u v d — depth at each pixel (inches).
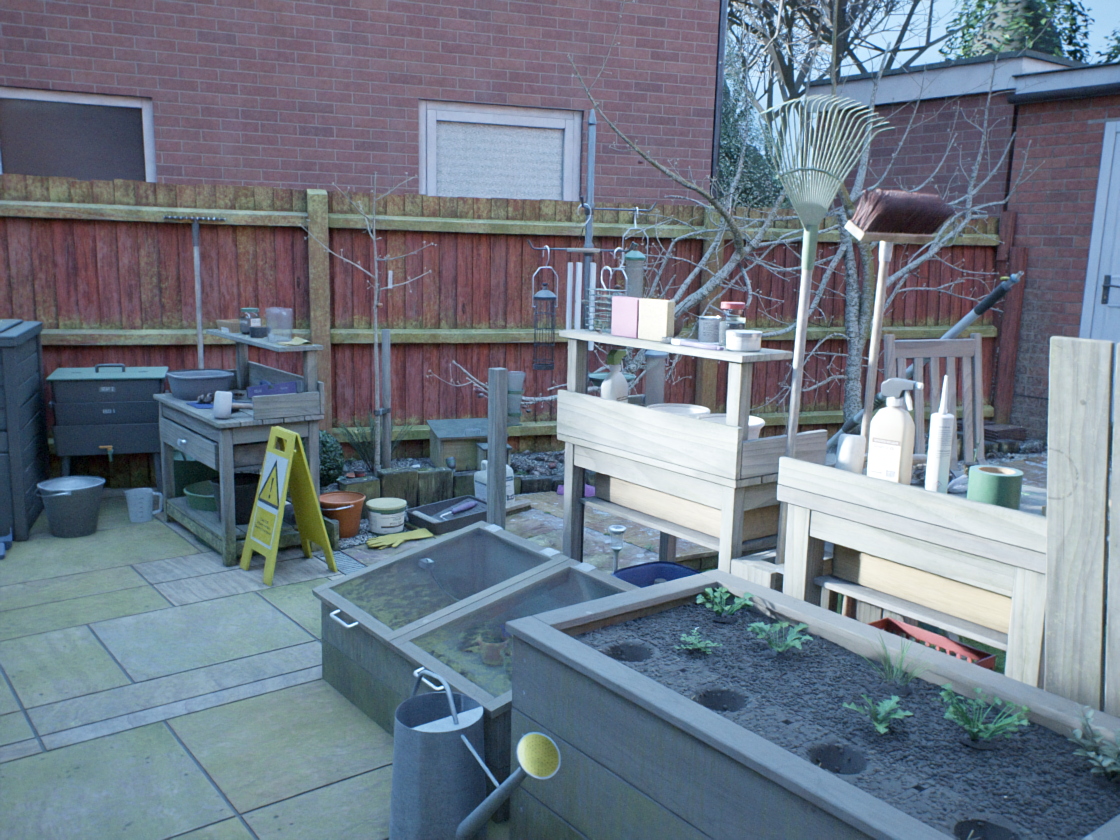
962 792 66.94
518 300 238.54
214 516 180.53
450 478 205.86
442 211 228.85
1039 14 504.01
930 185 302.59
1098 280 265.60
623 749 77.51
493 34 274.75
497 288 236.23
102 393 193.42
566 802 84.17
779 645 89.98
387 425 207.10
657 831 75.11
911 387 95.49
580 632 91.55
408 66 268.98
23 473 177.81
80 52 244.18
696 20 292.82
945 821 63.25
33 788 100.97
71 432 192.44
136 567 166.85
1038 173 275.18
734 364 103.75
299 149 263.70
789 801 64.52
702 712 72.27
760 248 257.31
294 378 180.19
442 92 272.98
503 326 238.52
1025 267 279.37
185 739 110.87
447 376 236.01
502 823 96.20
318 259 218.01
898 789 66.73
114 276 209.63
